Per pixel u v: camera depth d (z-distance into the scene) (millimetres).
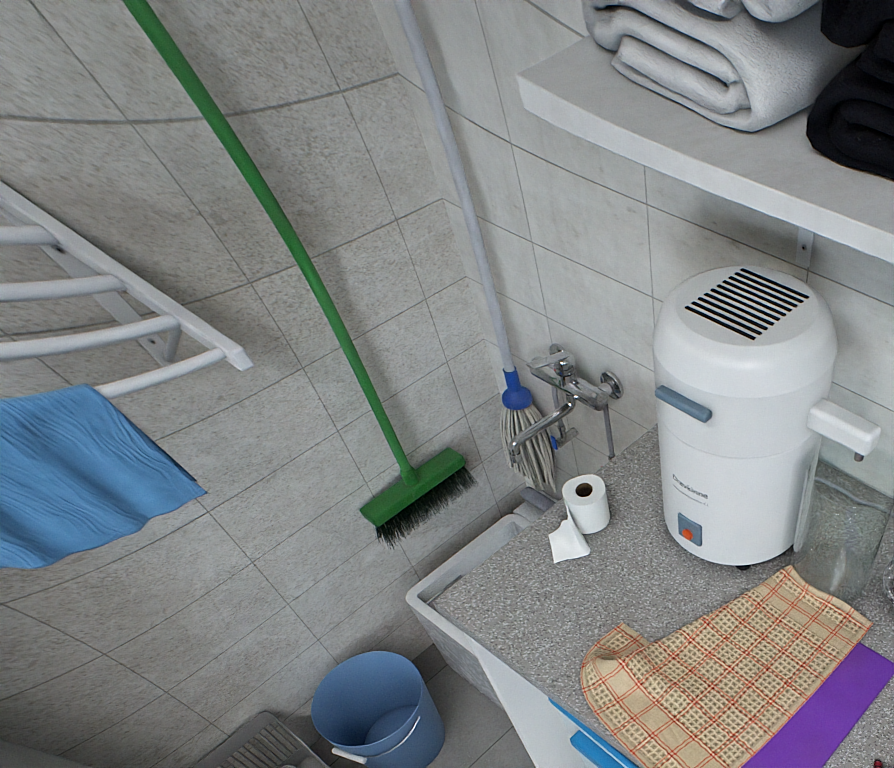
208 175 1099
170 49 1007
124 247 1076
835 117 591
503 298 1441
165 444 1205
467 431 1717
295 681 1715
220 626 1465
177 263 1111
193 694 1504
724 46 602
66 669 1299
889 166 572
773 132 631
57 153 1025
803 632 987
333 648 1757
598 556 1067
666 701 926
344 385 1390
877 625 1004
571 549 1067
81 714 1361
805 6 592
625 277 1176
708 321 783
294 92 1132
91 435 843
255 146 1120
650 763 886
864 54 545
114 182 1053
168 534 1284
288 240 1136
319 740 1891
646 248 1101
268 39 1103
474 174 1238
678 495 967
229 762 1664
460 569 1827
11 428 809
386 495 1573
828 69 634
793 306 799
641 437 1207
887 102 556
